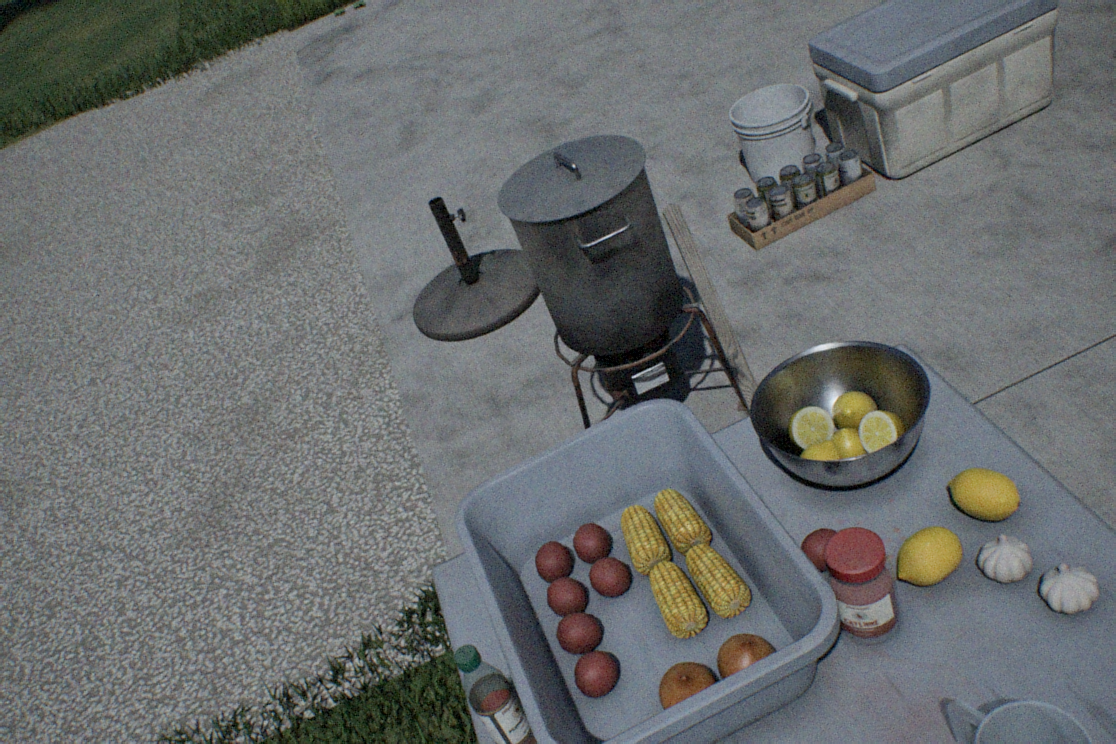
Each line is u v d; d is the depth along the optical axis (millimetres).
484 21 5600
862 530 1119
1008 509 1187
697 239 3279
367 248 4008
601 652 1213
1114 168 2849
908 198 3066
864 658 1143
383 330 3502
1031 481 1246
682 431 1359
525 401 2943
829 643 1039
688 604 1216
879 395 1384
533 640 1253
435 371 3210
